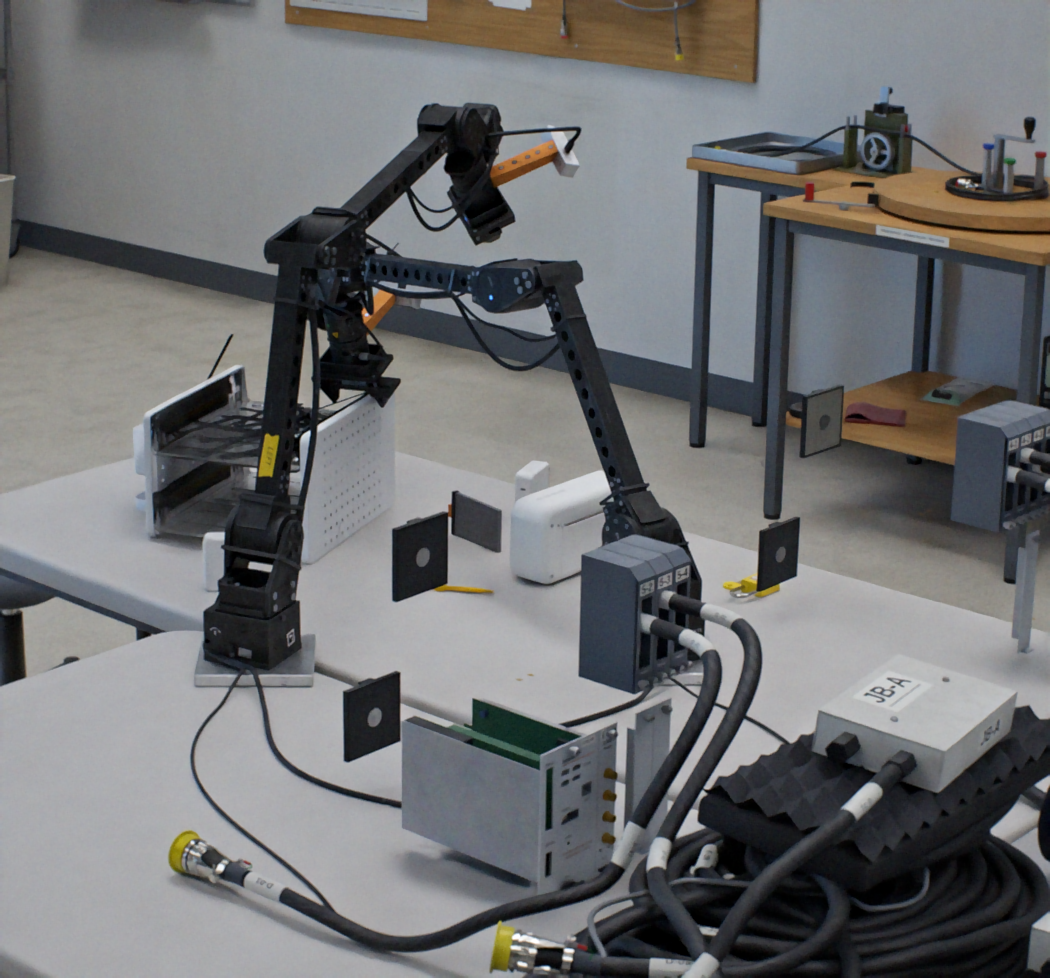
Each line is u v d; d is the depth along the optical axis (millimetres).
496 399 7224
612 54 7126
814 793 2314
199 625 3364
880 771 2301
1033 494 3184
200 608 3394
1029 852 2696
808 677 3189
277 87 8103
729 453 6740
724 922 2127
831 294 6824
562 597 3464
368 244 3607
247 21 8132
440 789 2617
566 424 6985
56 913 2517
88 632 5353
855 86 6621
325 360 3715
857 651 3280
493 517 3630
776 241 5996
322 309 3674
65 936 2470
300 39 7985
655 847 2342
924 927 2307
